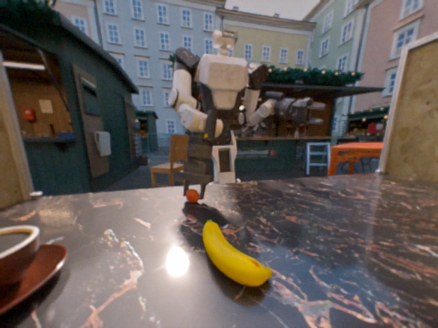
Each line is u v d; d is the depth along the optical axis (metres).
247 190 0.600
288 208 0.449
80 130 2.149
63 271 0.249
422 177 0.737
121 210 0.446
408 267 0.254
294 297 0.204
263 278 0.211
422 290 0.217
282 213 0.420
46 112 3.834
